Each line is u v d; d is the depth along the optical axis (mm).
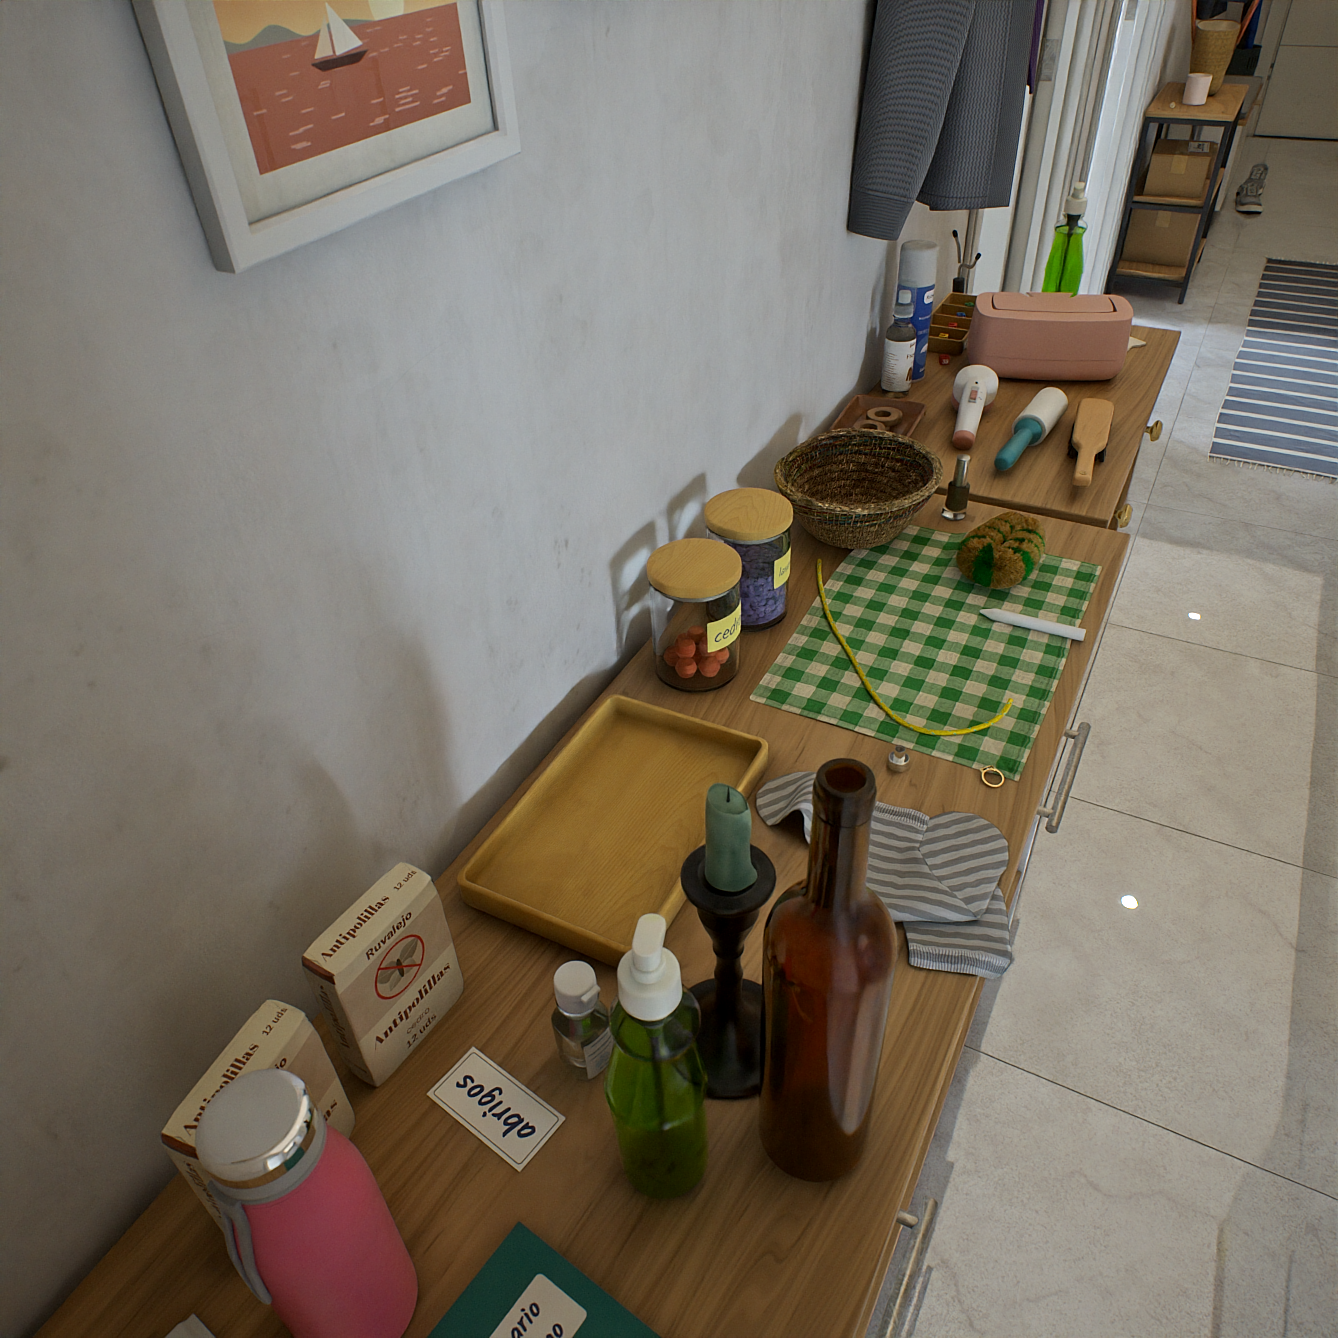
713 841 599
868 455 1305
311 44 544
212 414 563
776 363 1266
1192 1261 1345
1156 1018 1620
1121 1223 1385
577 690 1031
